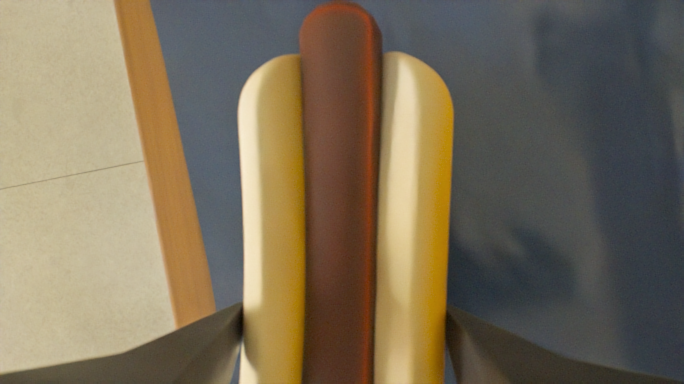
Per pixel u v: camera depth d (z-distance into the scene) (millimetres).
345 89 99
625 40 130
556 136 134
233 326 113
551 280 137
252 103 102
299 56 109
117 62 972
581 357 137
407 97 97
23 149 1025
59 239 1024
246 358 115
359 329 110
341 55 96
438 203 105
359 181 105
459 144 140
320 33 96
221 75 152
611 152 132
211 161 154
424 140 98
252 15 148
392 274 109
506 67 136
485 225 140
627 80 131
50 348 1046
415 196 100
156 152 158
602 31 131
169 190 159
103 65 978
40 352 1051
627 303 134
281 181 109
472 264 142
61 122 1004
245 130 106
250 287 114
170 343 92
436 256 107
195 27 152
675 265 132
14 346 1062
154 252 986
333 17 94
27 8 1001
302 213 115
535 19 133
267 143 104
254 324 112
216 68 152
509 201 138
